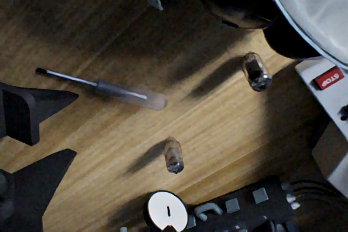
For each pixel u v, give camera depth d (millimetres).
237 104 374
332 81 311
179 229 459
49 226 531
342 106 326
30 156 394
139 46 299
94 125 369
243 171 483
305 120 412
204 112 376
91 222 539
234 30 299
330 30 213
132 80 328
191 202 533
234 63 328
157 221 449
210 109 374
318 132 408
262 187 494
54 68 305
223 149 435
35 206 222
